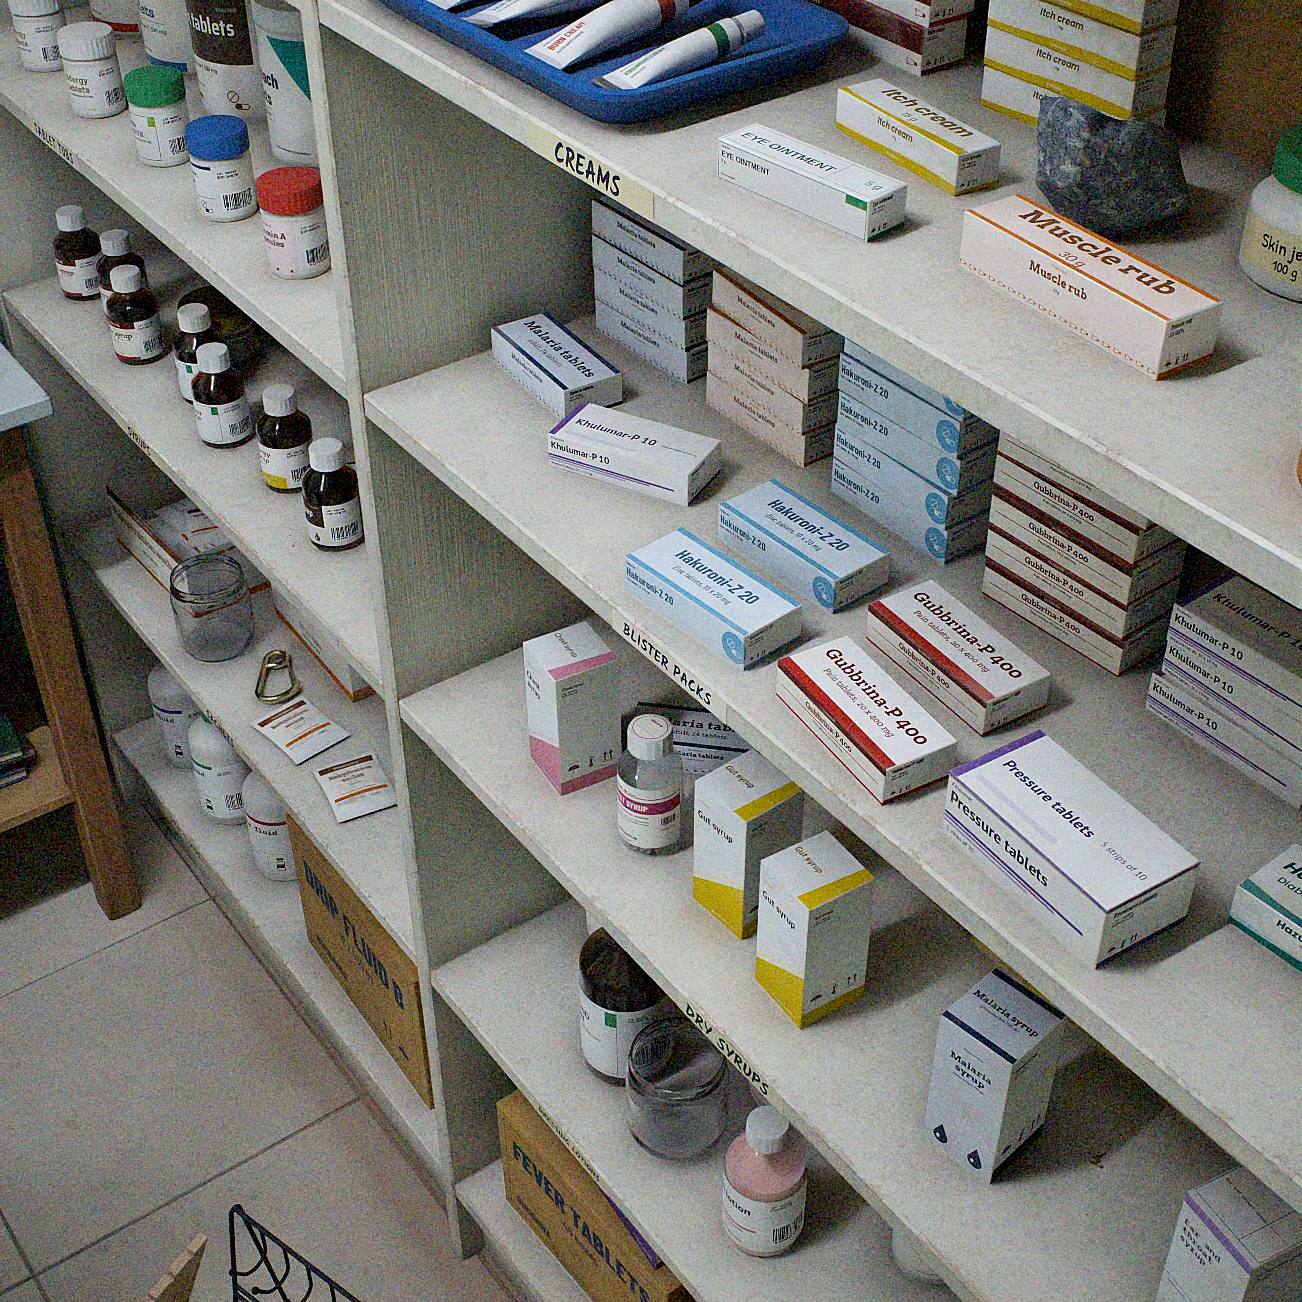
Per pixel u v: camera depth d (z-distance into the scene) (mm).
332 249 1287
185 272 2124
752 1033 1249
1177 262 871
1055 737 1045
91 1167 2119
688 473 1212
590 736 1411
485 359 1383
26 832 2550
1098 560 1055
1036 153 969
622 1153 1569
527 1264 1860
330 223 1273
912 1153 1173
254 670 2079
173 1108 2184
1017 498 1094
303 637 2104
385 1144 2143
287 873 2267
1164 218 887
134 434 1863
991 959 1300
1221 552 711
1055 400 773
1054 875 911
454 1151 1905
